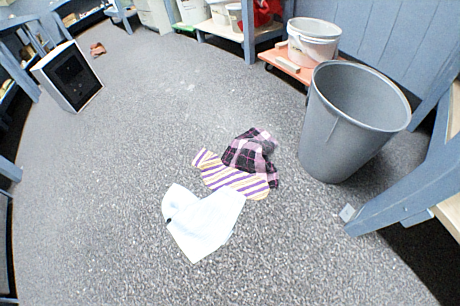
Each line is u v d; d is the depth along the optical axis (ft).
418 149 1.577
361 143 0.963
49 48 8.776
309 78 2.019
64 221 1.687
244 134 1.998
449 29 0.819
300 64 2.165
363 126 0.839
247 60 2.757
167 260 1.399
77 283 1.289
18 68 3.168
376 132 0.837
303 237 1.365
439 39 0.993
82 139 2.416
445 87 1.046
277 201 1.568
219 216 1.514
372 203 1.119
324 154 1.279
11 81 2.932
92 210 1.733
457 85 0.920
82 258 1.438
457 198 0.482
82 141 2.390
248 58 2.703
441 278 0.810
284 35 2.832
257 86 2.457
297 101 2.208
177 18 4.237
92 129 2.499
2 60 2.428
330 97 1.500
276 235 1.412
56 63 2.111
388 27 1.477
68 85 2.471
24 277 1.279
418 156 1.531
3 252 1.283
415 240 1.098
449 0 0.625
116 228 1.598
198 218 1.428
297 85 2.387
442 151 0.523
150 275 1.334
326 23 1.964
